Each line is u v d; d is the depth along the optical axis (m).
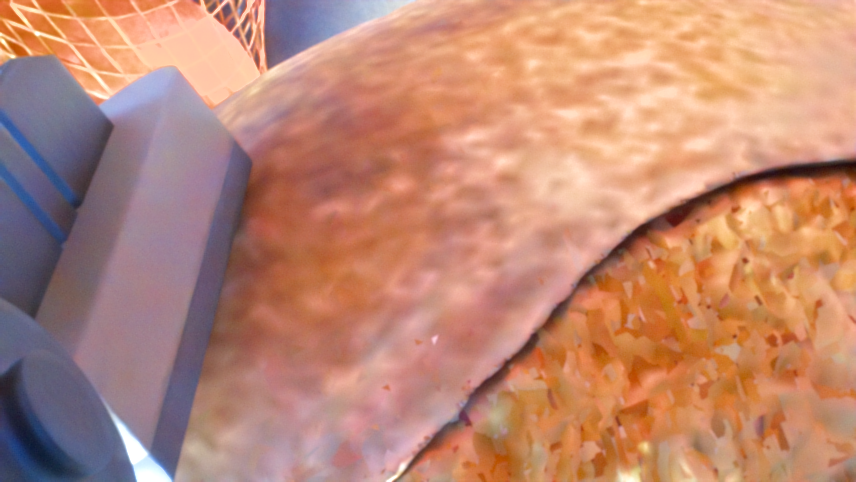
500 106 0.118
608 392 0.109
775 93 0.119
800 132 0.117
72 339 0.089
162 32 0.399
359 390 0.111
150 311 0.096
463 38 0.124
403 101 0.120
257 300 0.114
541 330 0.112
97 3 0.385
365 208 0.116
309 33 0.482
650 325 0.111
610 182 0.115
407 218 0.114
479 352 0.110
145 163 0.105
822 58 0.123
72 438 0.077
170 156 0.108
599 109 0.118
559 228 0.113
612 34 0.123
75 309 0.092
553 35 0.123
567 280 0.111
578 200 0.114
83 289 0.094
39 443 0.076
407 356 0.111
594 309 0.112
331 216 0.116
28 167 0.103
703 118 0.117
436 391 0.110
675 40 0.122
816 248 0.114
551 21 0.124
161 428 0.090
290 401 0.111
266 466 0.111
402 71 0.123
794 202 0.115
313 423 0.111
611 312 0.112
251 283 0.115
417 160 0.117
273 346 0.113
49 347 0.083
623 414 0.109
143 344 0.093
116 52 0.392
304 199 0.117
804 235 0.114
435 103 0.119
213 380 0.113
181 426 0.092
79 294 0.094
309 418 0.111
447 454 0.110
